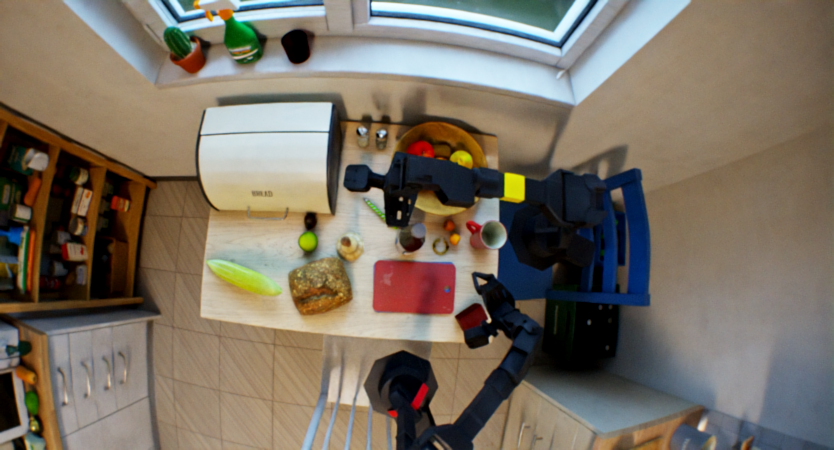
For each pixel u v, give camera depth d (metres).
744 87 0.323
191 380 1.566
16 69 0.428
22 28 0.308
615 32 0.465
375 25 0.652
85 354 0.975
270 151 0.739
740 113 0.406
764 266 0.495
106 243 1.524
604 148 0.868
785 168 0.382
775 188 0.438
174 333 1.593
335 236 0.891
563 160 1.037
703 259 0.802
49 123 0.791
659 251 1.072
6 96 0.521
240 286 0.815
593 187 0.468
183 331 1.594
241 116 0.738
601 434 0.691
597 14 0.461
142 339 1.405
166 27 0.578
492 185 0.479
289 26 0.634
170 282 1.623
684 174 0.867
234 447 1.526
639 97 0.554
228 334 1.592
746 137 0.474
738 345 0.569
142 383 1.368
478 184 0.472
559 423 0.951
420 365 0.845
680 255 0.936
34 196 0.837
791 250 0.376
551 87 0.682
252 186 0.783
